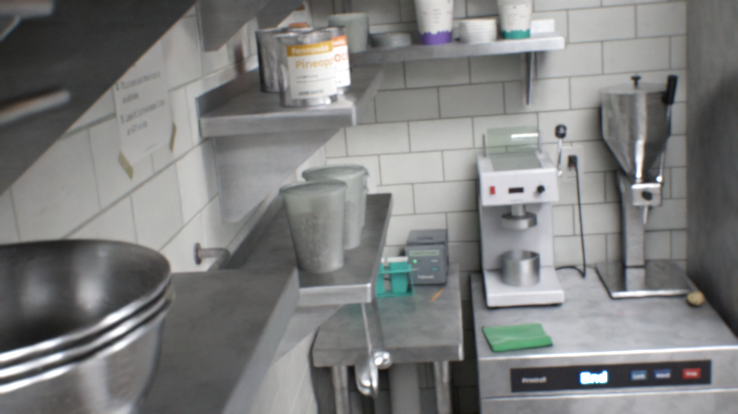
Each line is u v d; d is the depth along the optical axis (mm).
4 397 428
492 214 2820
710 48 2529
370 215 2001
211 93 1583
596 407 2348
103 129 1095
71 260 615
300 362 2293
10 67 751
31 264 619
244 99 1707
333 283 1568
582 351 2334
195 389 614
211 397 600
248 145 1594
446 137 2919
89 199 1040
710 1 2502
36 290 619
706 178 2650
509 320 2581
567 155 2895
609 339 2394
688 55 2766
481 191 2624
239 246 1717
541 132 2893
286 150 1592
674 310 2553
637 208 2681
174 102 1382
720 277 2568
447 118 2905
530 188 2608
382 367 1919
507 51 2565
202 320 743
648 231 2945
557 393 2351
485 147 2817
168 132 1340
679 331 2408
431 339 2388
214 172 1586
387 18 2843
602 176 2912
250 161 1601
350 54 2599
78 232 1005
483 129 2904
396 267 2724
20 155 768
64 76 749
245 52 1886
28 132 763
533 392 2356
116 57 742
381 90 2899
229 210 1626
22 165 770
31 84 753
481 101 2883
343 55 1659
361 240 1814
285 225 1977
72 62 746
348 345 2394
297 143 1587
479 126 2903
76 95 752
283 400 2055
